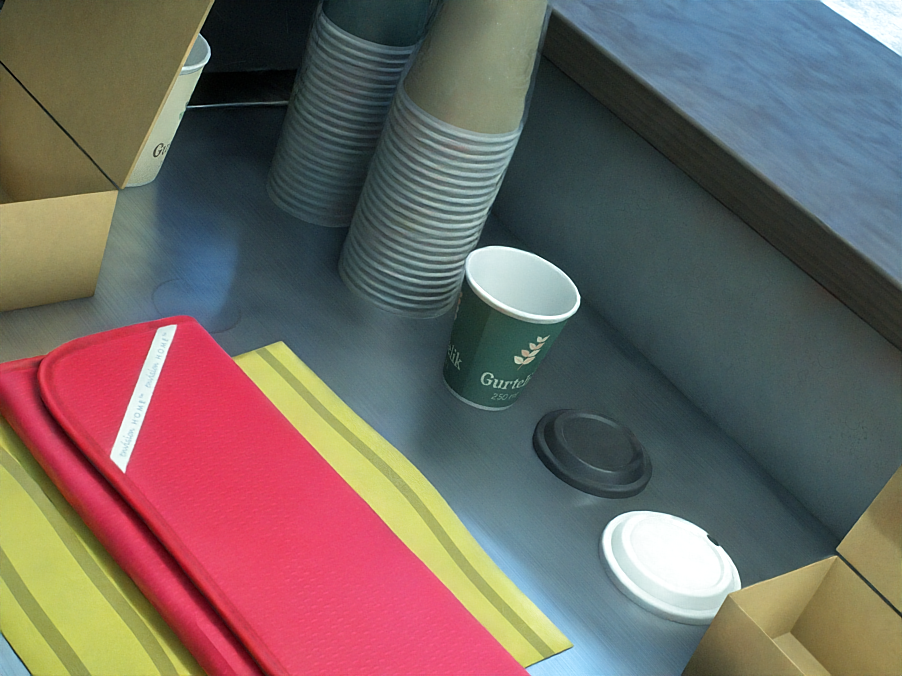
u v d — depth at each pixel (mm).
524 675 850
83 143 1020
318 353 1076
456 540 961
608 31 1183
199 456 893
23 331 990
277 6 1323
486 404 1081
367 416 1036
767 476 1134
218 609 807
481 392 1074
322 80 1156
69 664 787
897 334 996
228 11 1294
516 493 1021
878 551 940
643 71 1140
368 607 844
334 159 1181
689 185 1159
